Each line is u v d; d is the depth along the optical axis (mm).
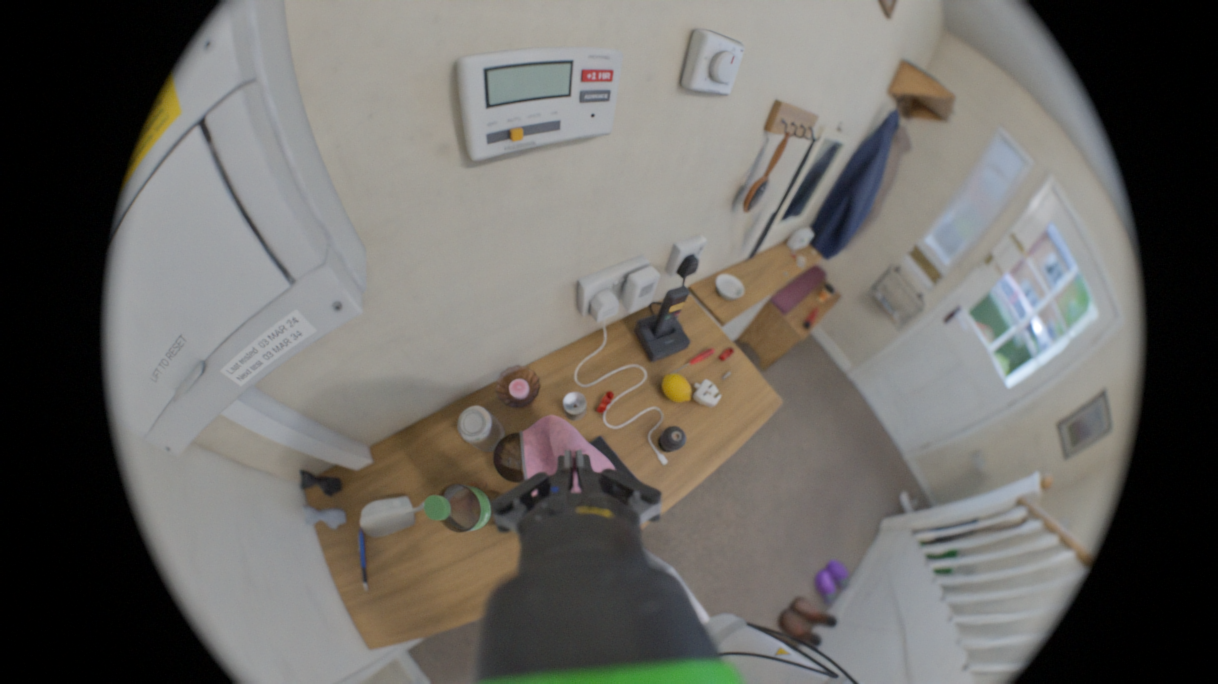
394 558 334
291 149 75
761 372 1760
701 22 208
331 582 243
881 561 943
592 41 190
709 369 670
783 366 1812
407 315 318
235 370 92
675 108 312
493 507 165
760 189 526
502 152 222
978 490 848
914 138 801
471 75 147
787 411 1629
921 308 1183
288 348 134
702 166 440
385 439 458
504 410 548
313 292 131
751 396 645
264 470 233
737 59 251
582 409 530
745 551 1151
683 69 263
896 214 1122
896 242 1195
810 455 1479
